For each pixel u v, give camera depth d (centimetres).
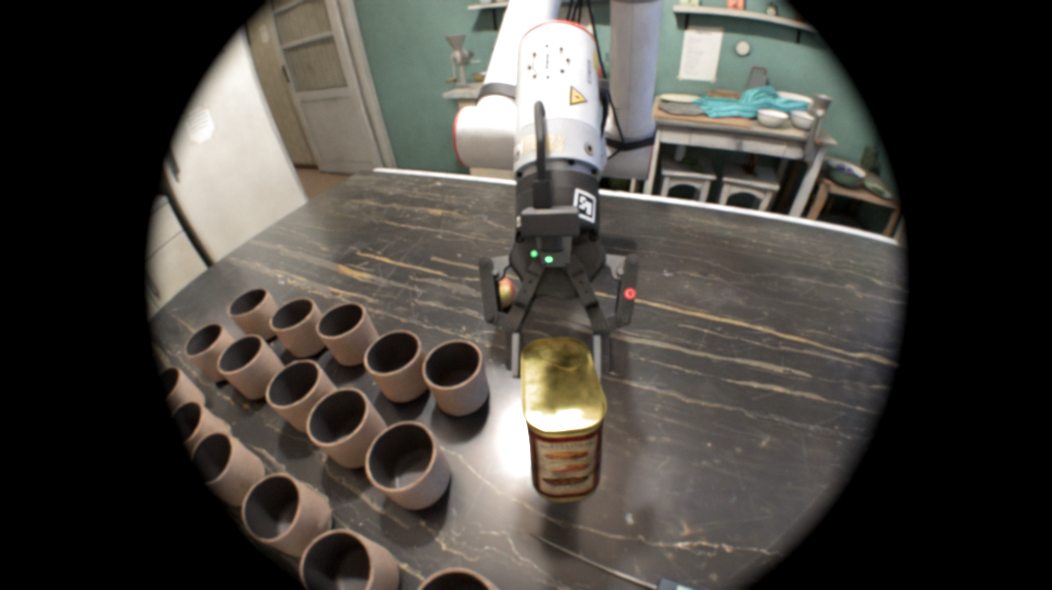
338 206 102.3
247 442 43.6
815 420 40.9
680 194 234.6
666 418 44.0
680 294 62.2
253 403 48.8
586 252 27.5
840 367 46.6
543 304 62.5
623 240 77.1
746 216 82.2
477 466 40.9
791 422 41.3
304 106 299.7
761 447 39.4
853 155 172.3
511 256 28.4
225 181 132.3
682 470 38.5
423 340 57.6
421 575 31.6
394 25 228.7
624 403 46.2
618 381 49.0
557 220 19.8
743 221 80.5
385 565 28.6
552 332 57.1
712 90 181.3
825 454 37.0
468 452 42.4
